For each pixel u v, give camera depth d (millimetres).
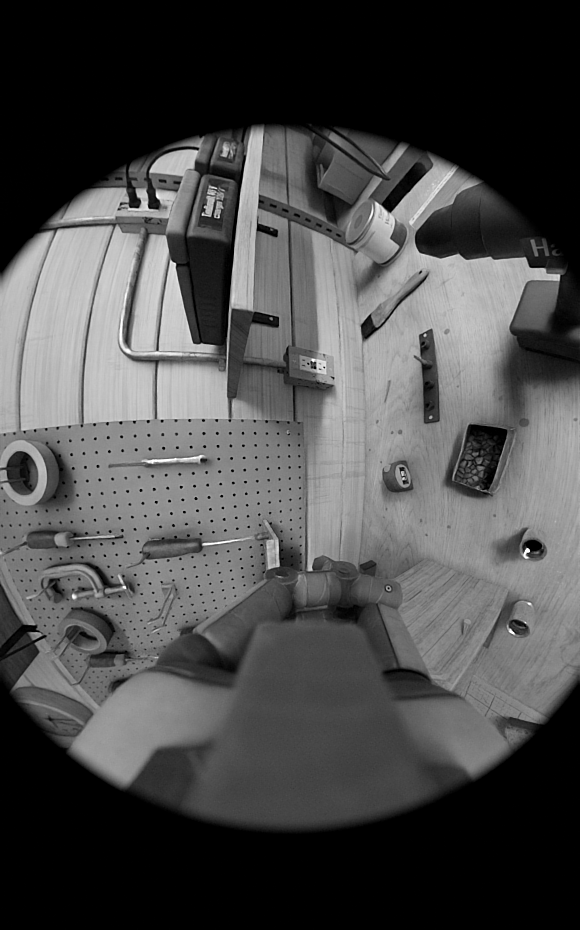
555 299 68
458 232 59
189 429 292
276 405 375
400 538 388
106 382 239
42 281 135
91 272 177
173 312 264
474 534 236
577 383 93
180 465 294
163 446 278
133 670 279
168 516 295
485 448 207
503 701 128
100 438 232
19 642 155
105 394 242
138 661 284
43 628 190
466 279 173
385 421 408
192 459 285
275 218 290
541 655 109
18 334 141
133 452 259
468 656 114
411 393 331
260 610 52
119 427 244
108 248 175
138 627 283
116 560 261
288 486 383
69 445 210
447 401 265
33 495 167
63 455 207
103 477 242
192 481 305
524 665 125
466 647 125
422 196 155
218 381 321
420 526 338
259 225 273
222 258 122
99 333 216
